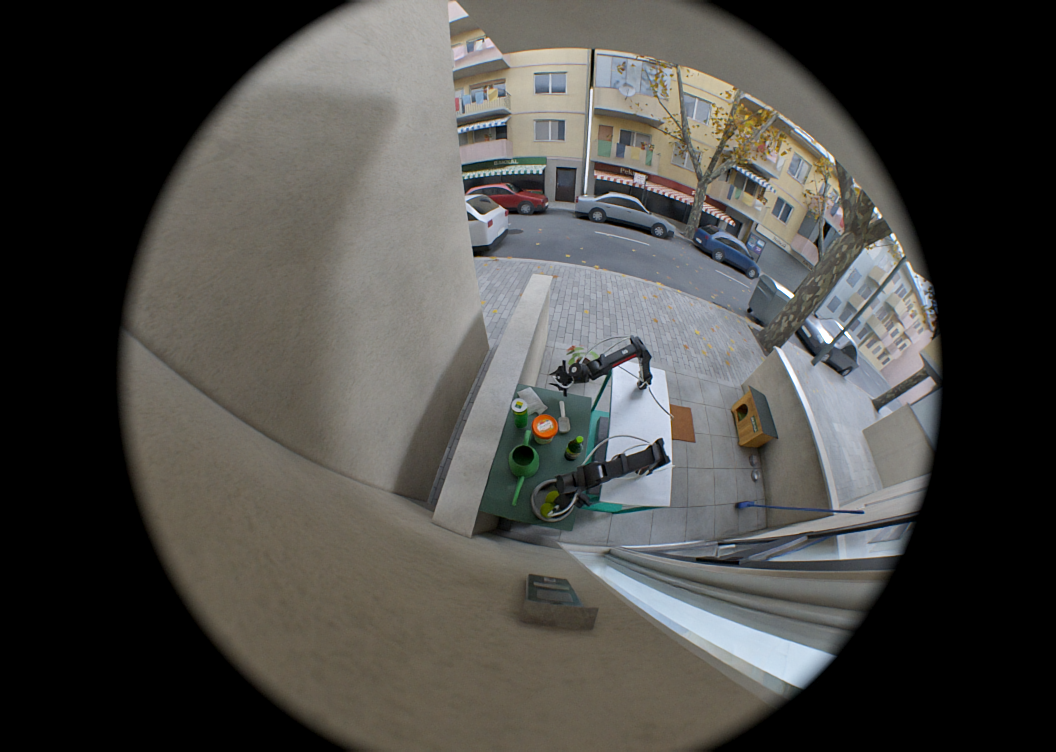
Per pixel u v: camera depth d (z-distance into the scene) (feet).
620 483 2.911
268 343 1.047
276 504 0.433
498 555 1.845
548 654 0.321
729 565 1.064
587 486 1.843
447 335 5.087
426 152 2.129
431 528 2.079
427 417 4.767
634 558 2.725
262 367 1.005
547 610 0.590
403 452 3.895
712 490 4.637
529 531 4.587
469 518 2.541
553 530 4.589
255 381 0.928
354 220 1.666
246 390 0.822
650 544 4.048
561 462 3.042
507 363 4.187
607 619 0.586
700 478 4.968
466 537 2.341
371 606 0.309
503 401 3.694
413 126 1.527
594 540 4.345
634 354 2.871
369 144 1.160
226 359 0.582
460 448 3.186
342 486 1.666
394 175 1.863
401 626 0.288
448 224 3.754
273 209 0.608
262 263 0.746
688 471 5.182
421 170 2.290
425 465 4.826
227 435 0.417
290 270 1.098
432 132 1.929
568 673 0.221
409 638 0.250
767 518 3.336
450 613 0.484
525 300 5.445
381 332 2.904
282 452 1.093
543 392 3.774
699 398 6.762
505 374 4.032
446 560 1.165
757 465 4.719
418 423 4.407
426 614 0.415
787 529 1.775
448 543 1.696
